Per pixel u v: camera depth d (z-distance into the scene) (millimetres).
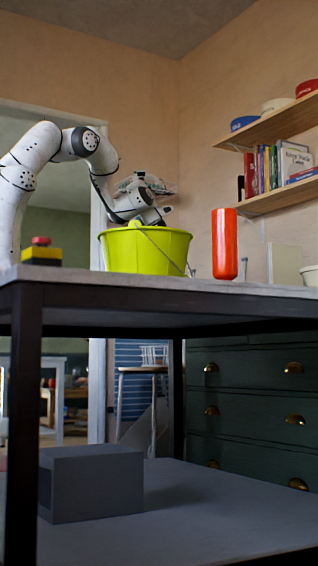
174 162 3980
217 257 1791
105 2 3432
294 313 1530
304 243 2973
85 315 2055
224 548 1417
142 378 3533
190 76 3960
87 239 8146
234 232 1803
